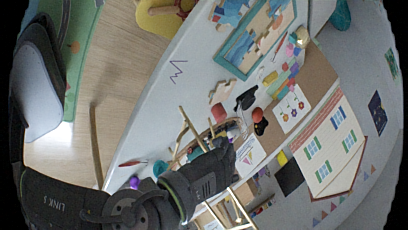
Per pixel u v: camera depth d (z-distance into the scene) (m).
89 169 1.224
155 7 0.388
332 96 0.638
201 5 0.209
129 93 0.974
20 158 0.176
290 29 0.381
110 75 0.777
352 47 1.590
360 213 1.143
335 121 0.622
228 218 1.046
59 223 0.076
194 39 0.243
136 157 0.405
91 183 1.418
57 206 0.086
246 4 0.229
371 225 0.666
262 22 0.292
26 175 0.065
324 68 0.652
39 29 0.209
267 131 0.851
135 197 0.139
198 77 0.322
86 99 0.751
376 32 0.877
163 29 0.475
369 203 1.024
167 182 0.173
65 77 0.479
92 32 0.533
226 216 1.048
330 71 0.628
